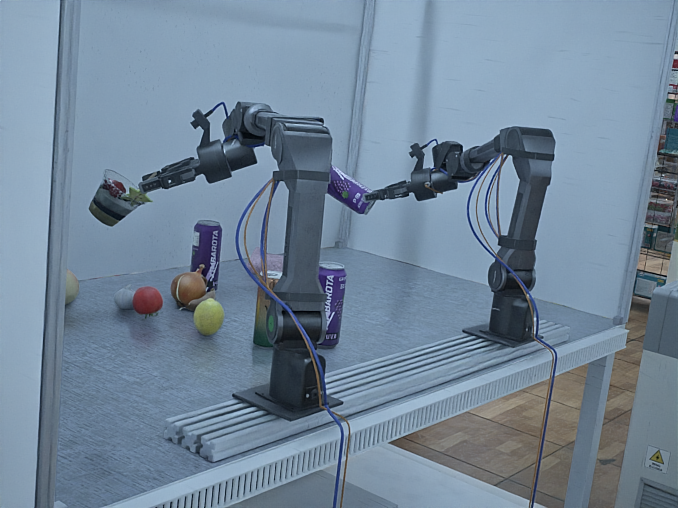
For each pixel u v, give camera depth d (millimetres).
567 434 3900
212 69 2448
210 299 1947
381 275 2667
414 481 2754
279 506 2228
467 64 2673
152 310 2012
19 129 1091
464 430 3820
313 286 1524
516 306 2042
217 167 1806
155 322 2015
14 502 1166
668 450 2757
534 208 1998
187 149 2445
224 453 1400
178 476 1333
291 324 1514
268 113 1666
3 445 1172
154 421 1510
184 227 2495
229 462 1396
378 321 2209
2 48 1102
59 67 1048
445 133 2739
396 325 2193
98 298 2143
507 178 2627
